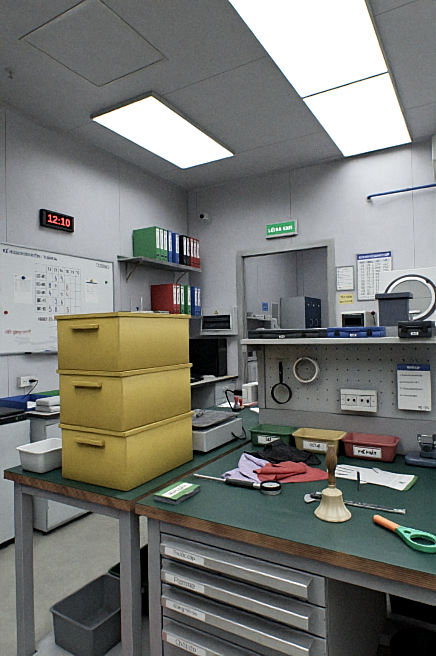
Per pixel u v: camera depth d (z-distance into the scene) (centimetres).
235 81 284.1
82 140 364.5
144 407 123.2
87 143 370.0
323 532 90.1
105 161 390.0
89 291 368.1
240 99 306.4
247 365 471.5
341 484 117.8
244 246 463.6
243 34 238.9
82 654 133.5
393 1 216.5
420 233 375.2
